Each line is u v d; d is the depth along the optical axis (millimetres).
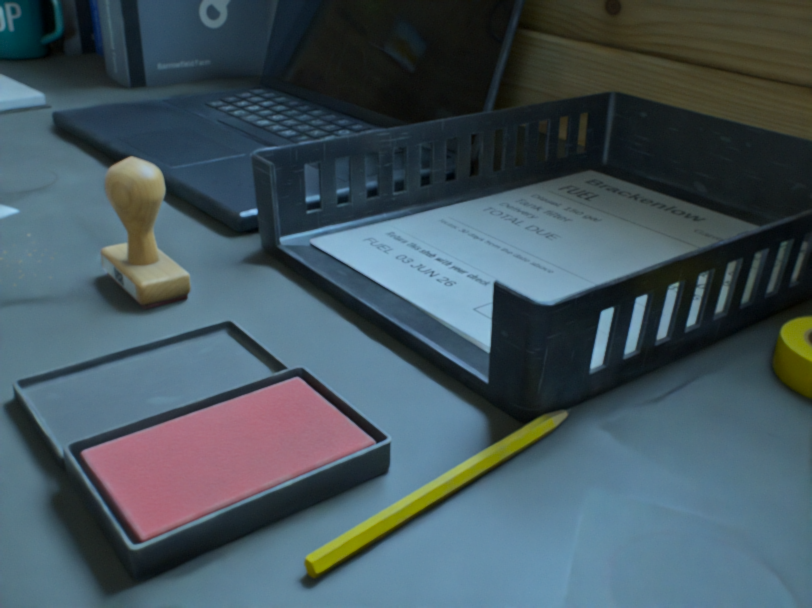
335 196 575
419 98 739
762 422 395
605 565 308
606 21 752
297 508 325
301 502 325
